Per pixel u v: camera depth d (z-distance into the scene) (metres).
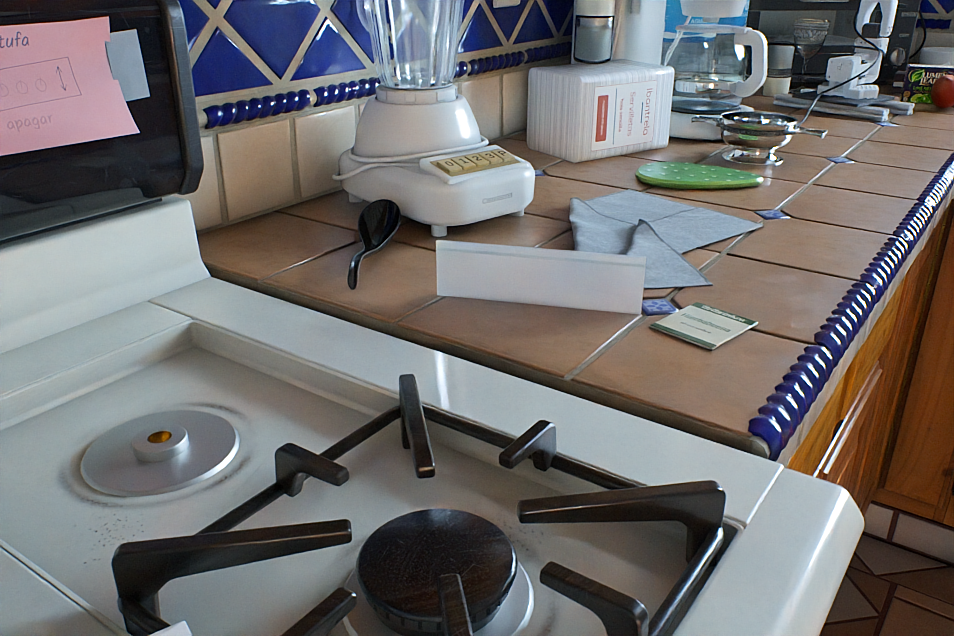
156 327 0.697
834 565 0.448
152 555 0.394
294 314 0.723
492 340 0.665
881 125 1.470
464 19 1.198
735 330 0.677
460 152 0.932
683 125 1.331
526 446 0.477
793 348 0.653
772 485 0.496
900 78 1.767
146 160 0.709
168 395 0.636
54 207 0.654
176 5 0.693
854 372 0.990
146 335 0.683
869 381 1.209
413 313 0.718
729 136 1.199
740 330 0.677
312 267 0.815
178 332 0.703
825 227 0.933
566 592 0.377
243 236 0.899
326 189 1.049
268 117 0.946
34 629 0.390
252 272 0.801
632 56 1.385
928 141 1.344
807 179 1.125
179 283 0.780
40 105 0.619
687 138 1.342
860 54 1.579
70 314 0.701
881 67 1.839
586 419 0.564
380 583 0.412
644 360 0.634
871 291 0.763
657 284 0.770
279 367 0.662
